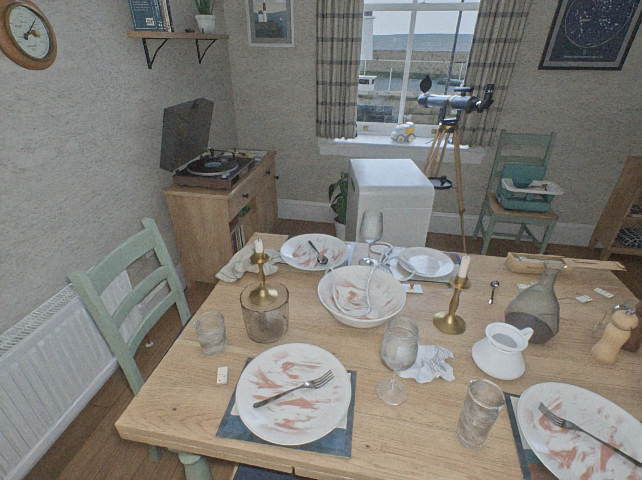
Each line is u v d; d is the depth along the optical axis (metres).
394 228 1.790
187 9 2.135
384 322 0.951
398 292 1.039
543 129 2.583
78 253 1.521
